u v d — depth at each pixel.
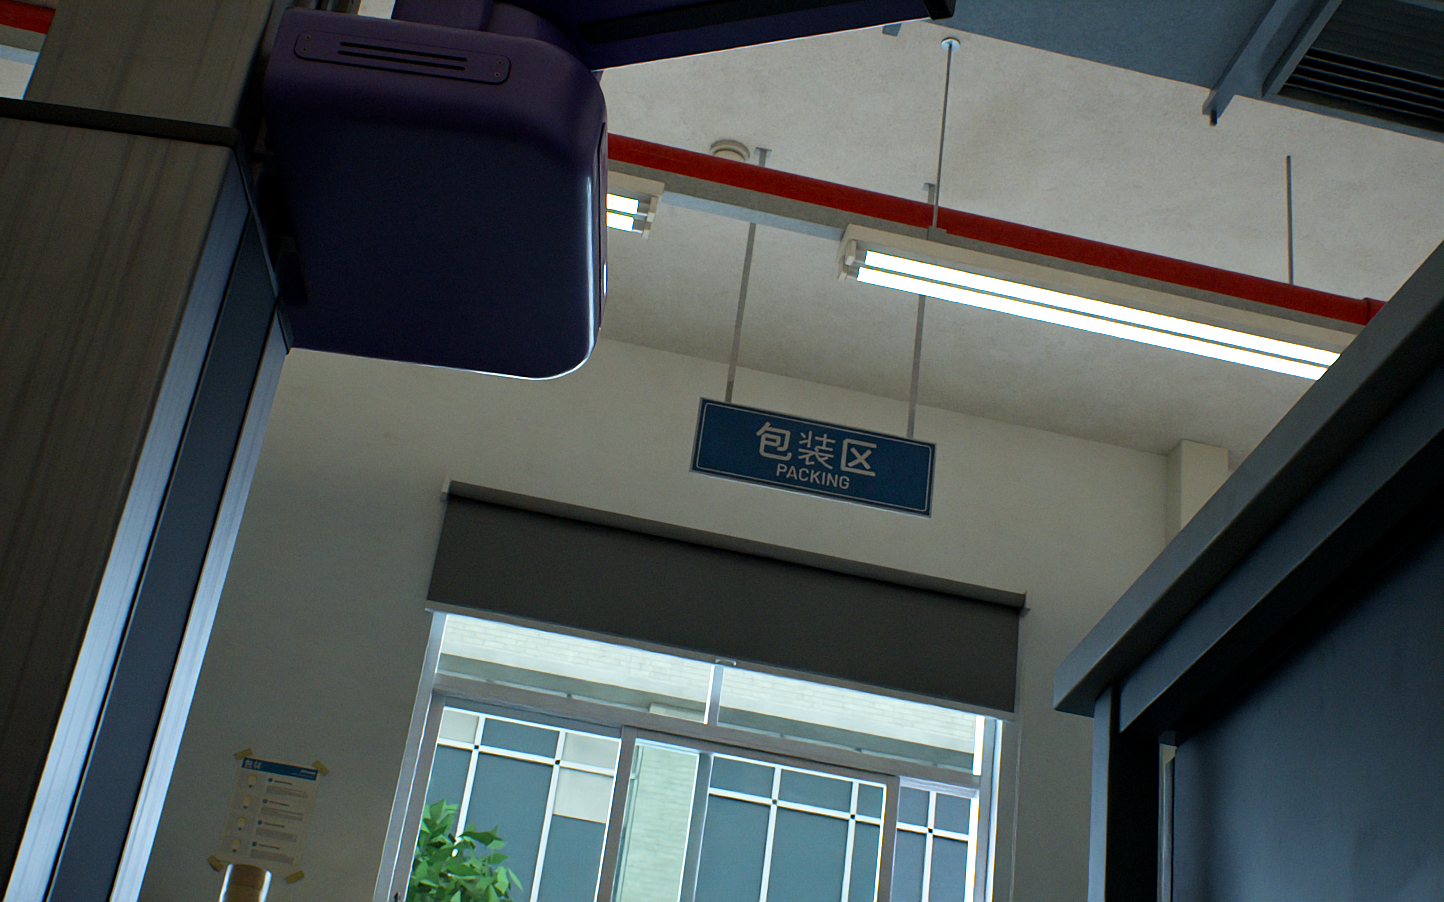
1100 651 1.505
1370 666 1.214
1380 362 1.121
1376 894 1.148
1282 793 1.302
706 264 5.557
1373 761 1.185
